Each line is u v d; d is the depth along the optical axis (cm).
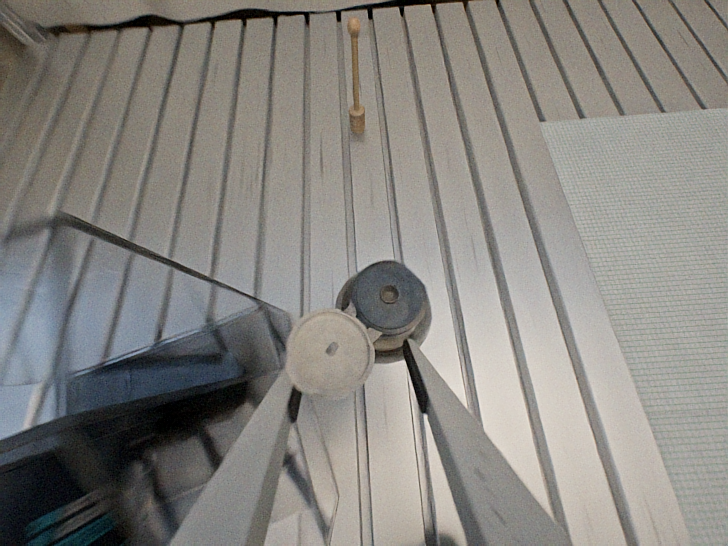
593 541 18.8
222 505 5.4
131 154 31.8
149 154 32.1
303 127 32.5
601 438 21.1
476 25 37.1
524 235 26.6
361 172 29.8
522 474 20.2
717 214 26.5
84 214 29.3
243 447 6.6
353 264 27.5
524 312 24.1
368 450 21.1
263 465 6.1
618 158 29.1
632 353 22.7
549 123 31.0
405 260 26.2
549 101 32.1
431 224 27.3
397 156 30.3
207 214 28.7
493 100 33.8
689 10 36.5
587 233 26.4
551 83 33.1
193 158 31.3
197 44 37.9
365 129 31.8
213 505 5.4
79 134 33.2
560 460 20.4
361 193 28.9
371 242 26.9
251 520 5.1
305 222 29.3
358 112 29.2
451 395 8.0
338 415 22.0
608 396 21.7
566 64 34.0
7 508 8.4
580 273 25.1
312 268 26.3
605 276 24.9
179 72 36.2
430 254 26.3
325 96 33.7
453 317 25.4
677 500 19.4
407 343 10.8
